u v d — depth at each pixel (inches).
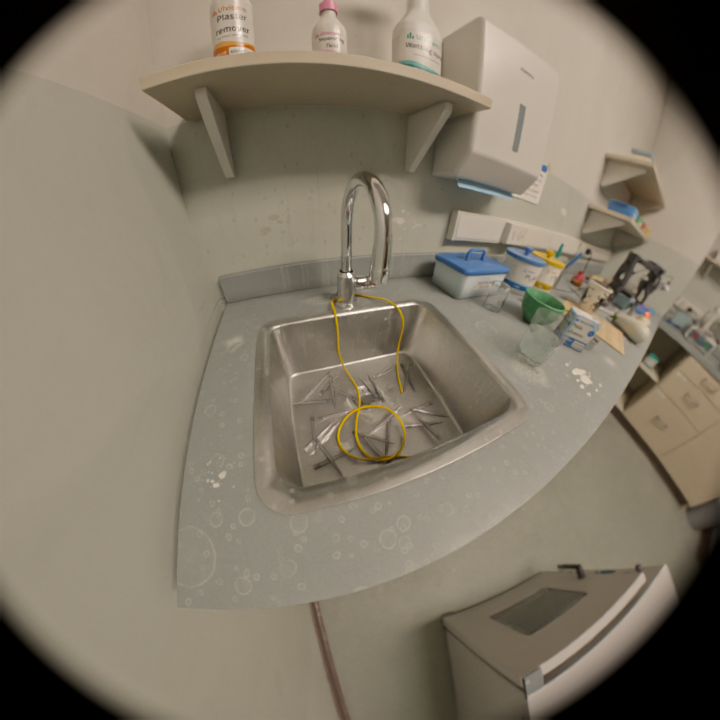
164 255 10.15
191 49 5.06
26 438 2.01
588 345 12.21
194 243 14.50
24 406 2.17
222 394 11.06
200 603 3.69
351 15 5.28
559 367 11.30
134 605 2.47
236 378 11.98
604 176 15.05
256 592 4.34
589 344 12.10
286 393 16.68
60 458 2.82
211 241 15.52
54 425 2.94
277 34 5.84
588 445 31.59
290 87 7.39
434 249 21.56
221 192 13.11
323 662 11.17
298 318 16.49
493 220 18.86
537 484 6.21
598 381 9.74
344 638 15.27
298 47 6.83
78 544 2.17
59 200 3.01
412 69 5.79
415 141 12.12
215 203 13.54
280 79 6.41
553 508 24.43
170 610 3.45
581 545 16.78
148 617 2.55
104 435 4.67
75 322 4.22
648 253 19.76
